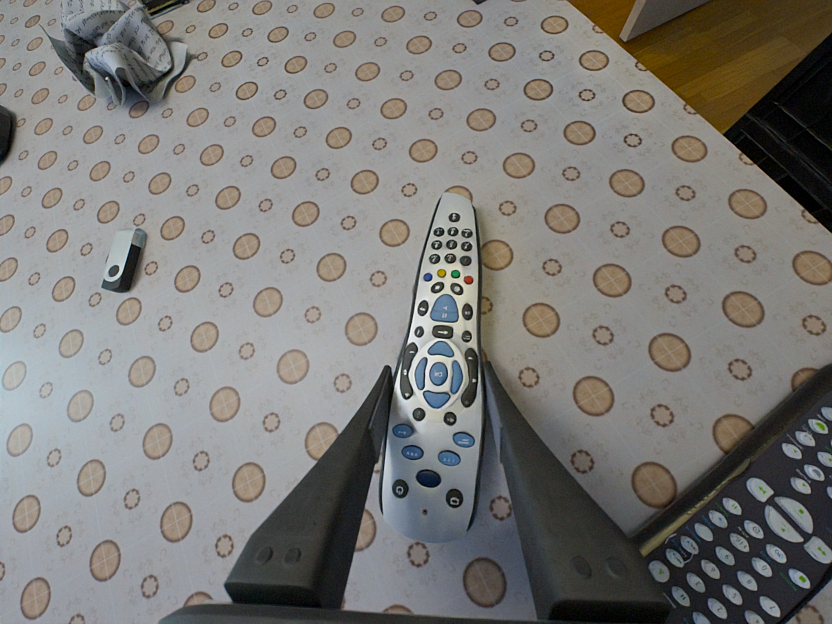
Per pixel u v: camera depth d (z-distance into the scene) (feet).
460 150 0.760
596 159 0.705
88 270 0.811
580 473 0.542
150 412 0.678
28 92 1.073
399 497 0.487
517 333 0.622
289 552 0.258
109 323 0.756
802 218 0.610
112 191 0.879
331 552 0.273
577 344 0.602
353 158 0.796
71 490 0.653
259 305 0.715
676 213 0.647
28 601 0.602
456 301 0.562
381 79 0.859
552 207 0.687
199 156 0.870
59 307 0.791
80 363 0.736
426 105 0.812
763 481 0.447
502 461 0.415
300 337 0.680
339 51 0.912
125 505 0.629
